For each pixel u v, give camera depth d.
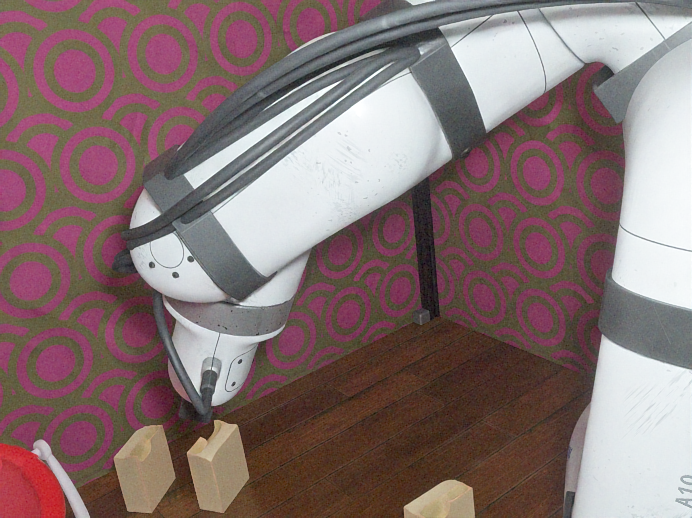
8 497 0.592
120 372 0.884
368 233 1.071
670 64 0.281
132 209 0.847
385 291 1.118
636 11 0.313
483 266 1.062
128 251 0.412
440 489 0.701
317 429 0.937
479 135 0.362
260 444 0.922
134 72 0.813
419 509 0.679
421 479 0.827
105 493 0.870
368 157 0.322
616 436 0.285
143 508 0.827
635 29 0.318
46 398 0.837
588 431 0.300
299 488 0.837
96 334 0.855
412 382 1.010
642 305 0.260
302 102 0.320
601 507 0.300
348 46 0.257
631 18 0.315
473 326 1.121
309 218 0.338
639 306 0.261
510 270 1.023
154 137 0.843
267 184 0.334
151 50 0.818
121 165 0.828
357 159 0.322
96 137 0.804
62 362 0.838
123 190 0.835
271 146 0.304
